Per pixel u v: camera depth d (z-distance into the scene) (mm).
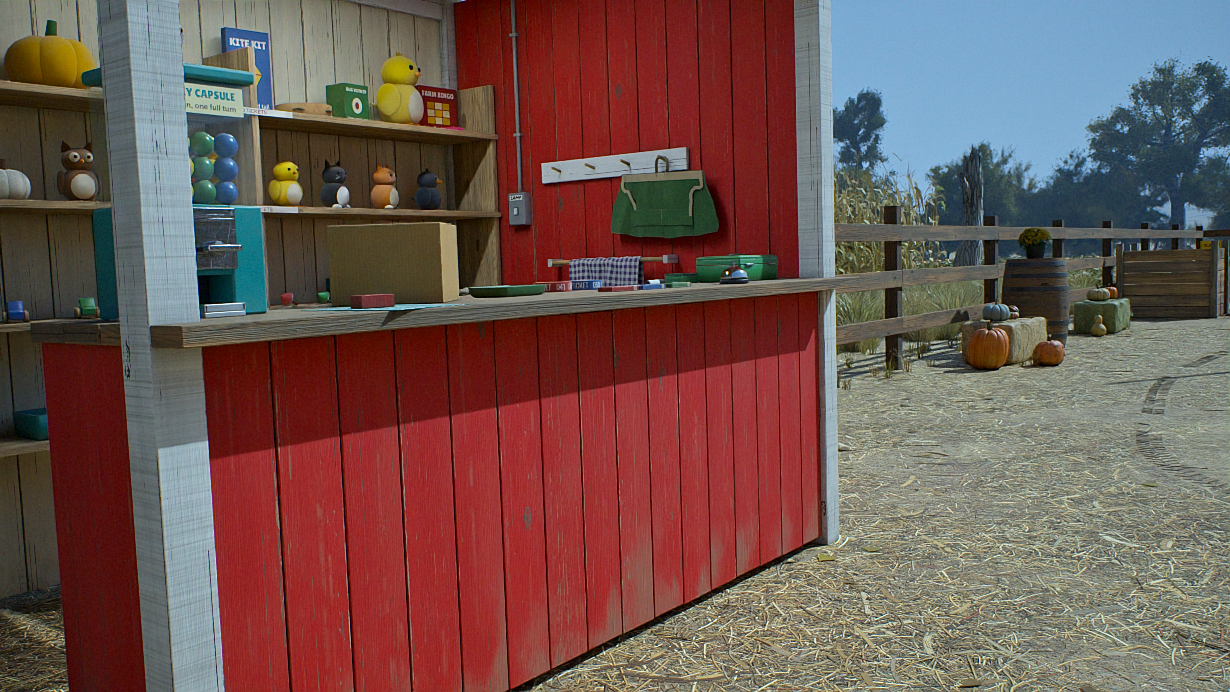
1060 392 7035
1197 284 13563
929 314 9136
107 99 1640
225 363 1753
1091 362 8793
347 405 1954
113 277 1858
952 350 10267
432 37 4406
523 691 2392
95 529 1832
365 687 2003
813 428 3452
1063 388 7229
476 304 2063
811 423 3440
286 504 1854
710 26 3678
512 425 2309
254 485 1802
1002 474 4531
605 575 2587
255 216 1926
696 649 2615
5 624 2983
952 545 3459
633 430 2664
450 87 4439
